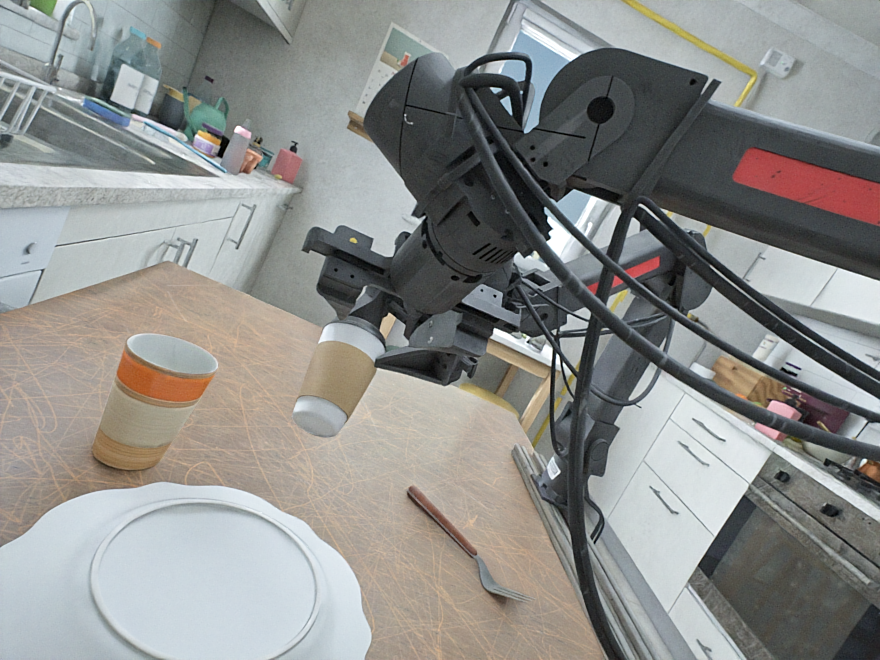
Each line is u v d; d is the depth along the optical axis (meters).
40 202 0.804
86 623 0.372
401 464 0.797
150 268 1.076
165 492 0.519
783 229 0.292
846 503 1.855
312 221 2.913
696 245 0.280
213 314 1.001
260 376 0.851
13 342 0.657
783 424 0.231
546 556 0.758
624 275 0.249
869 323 2.433
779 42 2.891
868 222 0.285
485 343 0.439
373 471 0.741
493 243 0.317
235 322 1.014
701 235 0.746
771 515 2.058
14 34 1.635
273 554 0.487
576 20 2.791
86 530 0.442
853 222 0.285
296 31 2.712
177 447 0.602
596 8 2.787
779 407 2.252
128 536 0.441
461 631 0.547
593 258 0.739
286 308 3.010
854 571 1.701
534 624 0.613
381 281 0.400
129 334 0.790
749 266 3.146
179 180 1.330
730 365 3.017
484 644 0.547
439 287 0.364
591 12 2.789
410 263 0.369
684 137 0.293
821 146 0.284
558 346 0.713
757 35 2.875
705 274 0.281
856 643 1.690
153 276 1.043
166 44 2.387
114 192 0.979
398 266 0.383
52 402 0.586
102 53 2.015
